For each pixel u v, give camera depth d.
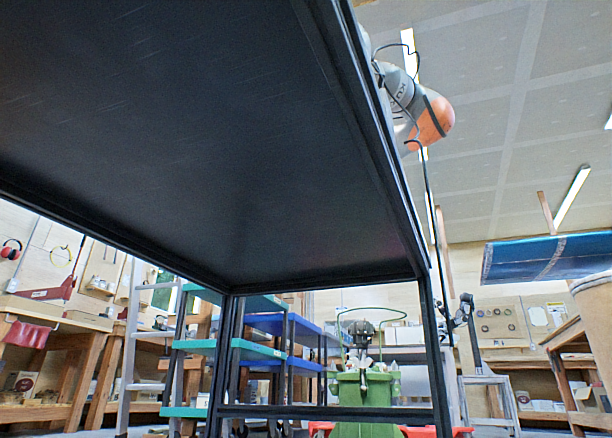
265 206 0.955
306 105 0.630
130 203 0.952
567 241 1.989
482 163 5.851
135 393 3.763
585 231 7.915
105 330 3.250
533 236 8.213
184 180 0.849
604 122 4.967
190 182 0.857
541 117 4.898
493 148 5.503
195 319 2.629
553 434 3.861
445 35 3.838
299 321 2.876
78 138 0.718
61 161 0.789
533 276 2.520
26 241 3.449
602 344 1.255
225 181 0.850
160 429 2.404
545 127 5.071
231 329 1.536
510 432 3.258
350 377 1.648
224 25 0.497
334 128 0.681
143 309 4.654
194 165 0.795
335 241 1.151
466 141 5.373
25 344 2.631
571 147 5.451
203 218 1.023
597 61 4.103
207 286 1.479
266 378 3.532
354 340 1.830
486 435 3.378
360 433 1.543
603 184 6.333
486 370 3.342
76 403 2.956
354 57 0.520
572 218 7.484
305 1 0.420
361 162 0.775
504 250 2.101
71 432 2.891
